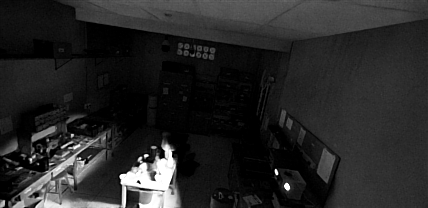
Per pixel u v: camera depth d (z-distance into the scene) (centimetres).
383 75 160.9
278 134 343.6
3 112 272.3
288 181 223.6
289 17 185.7
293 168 261.8
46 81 331.8
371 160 159.6
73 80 394.1
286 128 331.6
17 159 269.6
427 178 120.1
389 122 149.3
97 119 441.5
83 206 315.1
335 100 216.1
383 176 147.7
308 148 252.6
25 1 279.6
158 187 263.4
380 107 158.9
